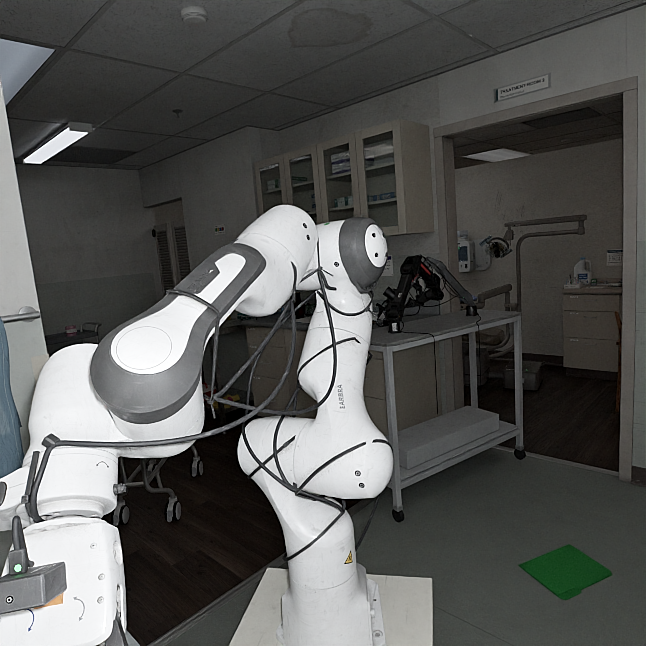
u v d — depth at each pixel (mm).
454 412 2985
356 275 737
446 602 1841
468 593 1878
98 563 409
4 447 998
